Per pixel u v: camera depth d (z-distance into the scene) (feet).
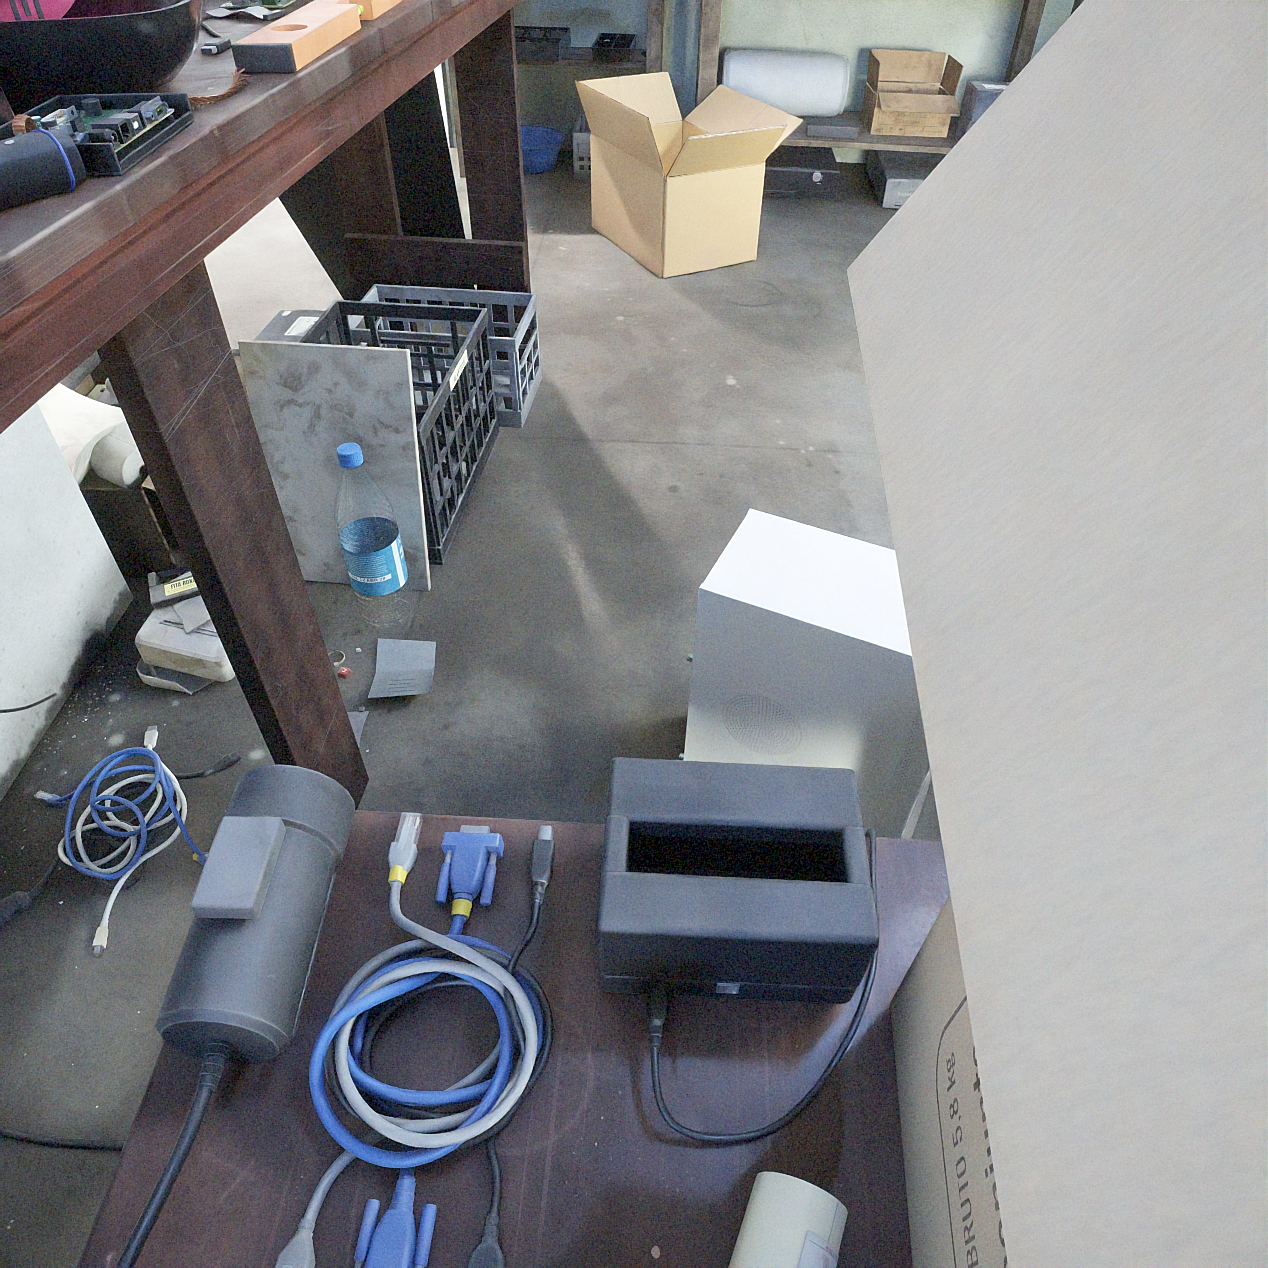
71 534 4.238
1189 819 0.219
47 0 2.067
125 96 2.030
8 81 1.986
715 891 1.349
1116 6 0.459
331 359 4.220
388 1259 1.158
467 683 4.399
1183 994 0.200
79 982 3.265
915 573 0.375
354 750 3.760
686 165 7.229
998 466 0.360
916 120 9.107
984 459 0.371
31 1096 2.968
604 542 5.216
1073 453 0.323
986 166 0.505
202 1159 1.280
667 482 5.666
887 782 3.366
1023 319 0.396
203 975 1.276
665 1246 1.220
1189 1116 0.187
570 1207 1.252
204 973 1.278
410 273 6.207
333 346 4.189
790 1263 1.099
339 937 1.539
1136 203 0.361
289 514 4.696
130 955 3.349
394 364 4.204
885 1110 1.355
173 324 2.226
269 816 1.462
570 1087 1.371
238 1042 1.295
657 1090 1.314
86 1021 3.162
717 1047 1.420
